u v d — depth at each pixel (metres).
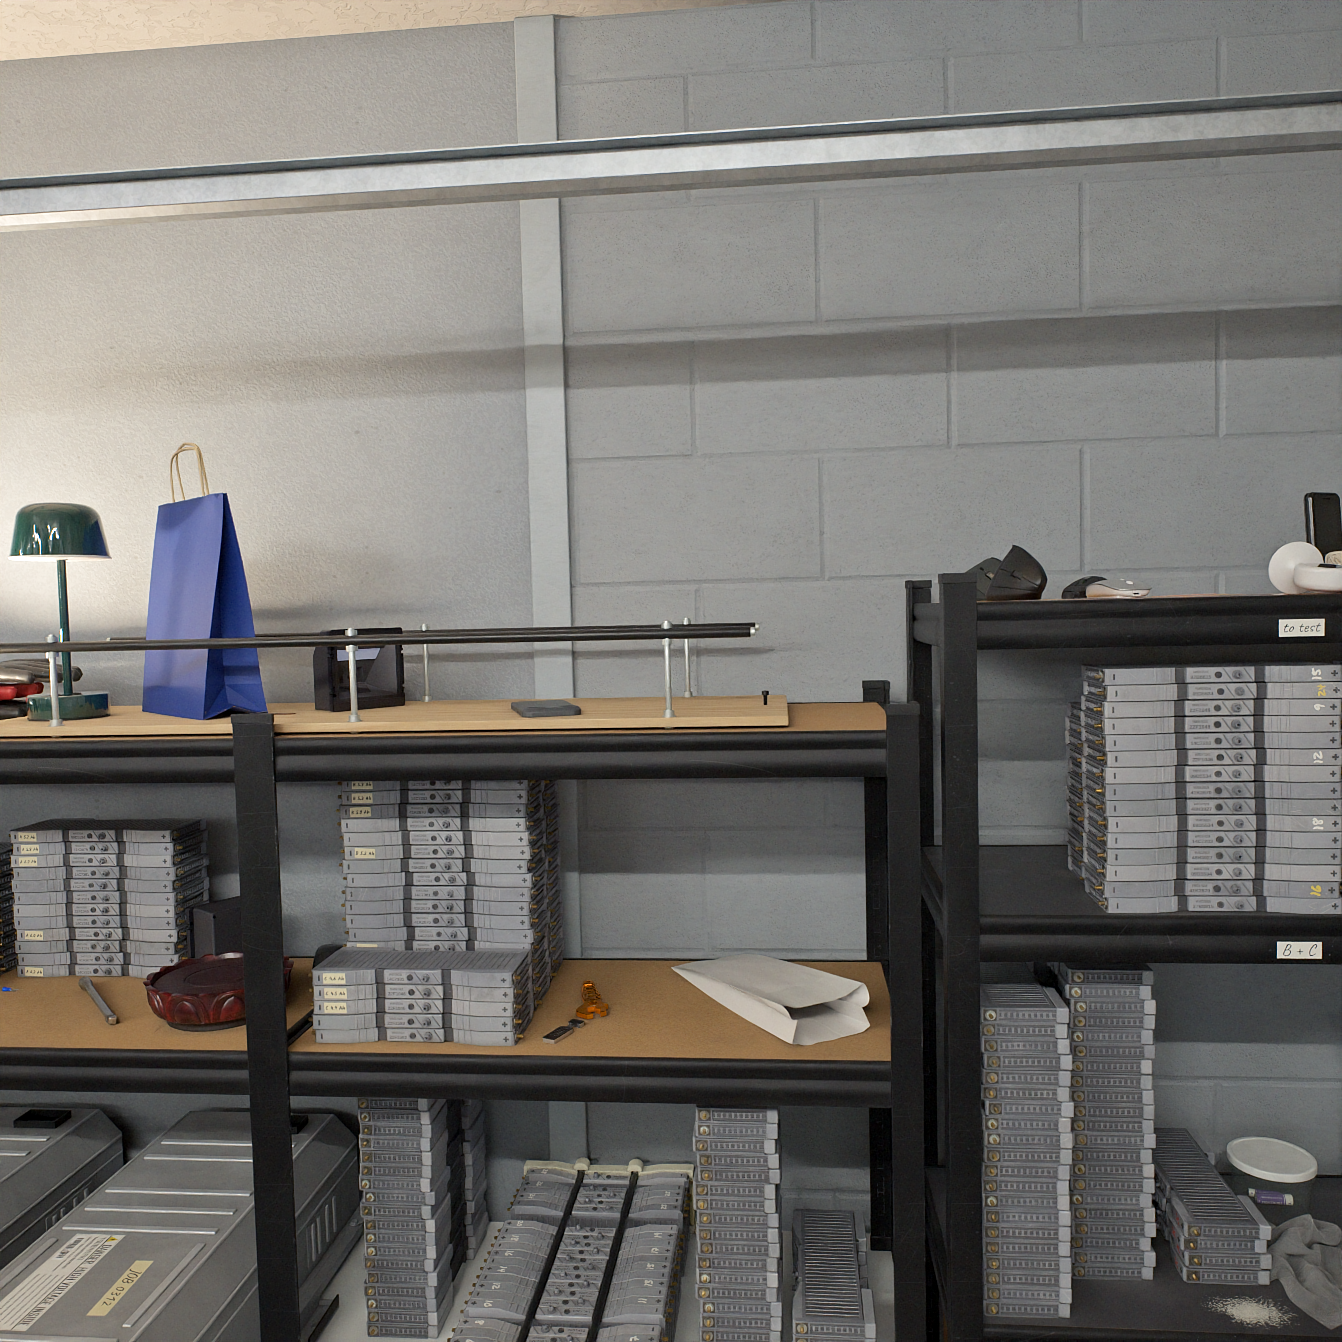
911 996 1.354
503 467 1.856
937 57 1.753
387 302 1.859
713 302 1.807
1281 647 1.752
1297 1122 1.792
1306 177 1.709
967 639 1.323
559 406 1.828
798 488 1.811
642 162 1.267
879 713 1.562
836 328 1.792
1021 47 1.741
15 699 1.964
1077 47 1.732
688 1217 1.834
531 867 1.586
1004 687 1.798
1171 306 1.741
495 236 1.835
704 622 1.839
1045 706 1.794
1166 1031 1.804
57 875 1.773
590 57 1.804
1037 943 1.341
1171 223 1.732
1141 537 1.763
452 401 1.858
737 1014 1.549
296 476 1.891
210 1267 1.482
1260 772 1.334
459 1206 1.776
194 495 1.911
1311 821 1.320
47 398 1.926
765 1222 1.446
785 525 1.817
